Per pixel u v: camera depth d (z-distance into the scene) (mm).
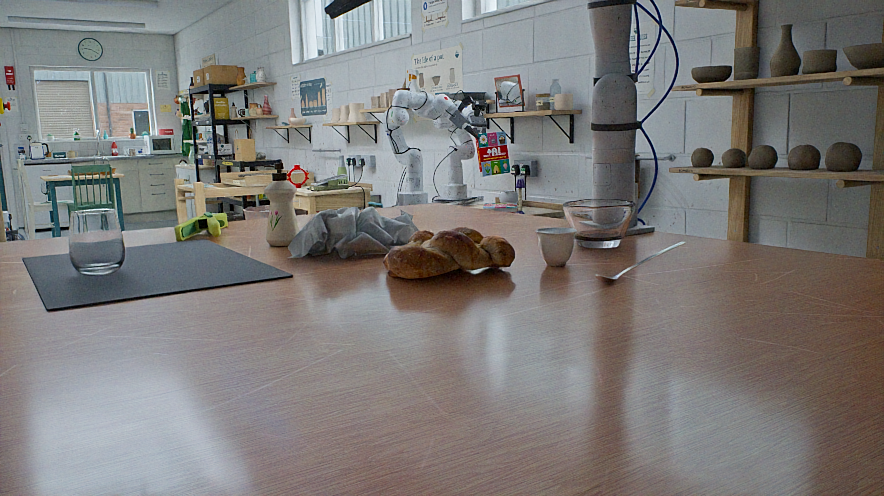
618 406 611
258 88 7461
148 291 1108
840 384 649
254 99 7614
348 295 1057
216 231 1651
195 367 748
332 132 5992
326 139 6106
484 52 4065
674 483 479
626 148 1536
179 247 1541
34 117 9616
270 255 1428
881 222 2310
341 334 854
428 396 647
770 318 869
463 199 3841
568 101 3404
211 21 8652
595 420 584
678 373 688
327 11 1326
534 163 3766
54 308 1017
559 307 950
